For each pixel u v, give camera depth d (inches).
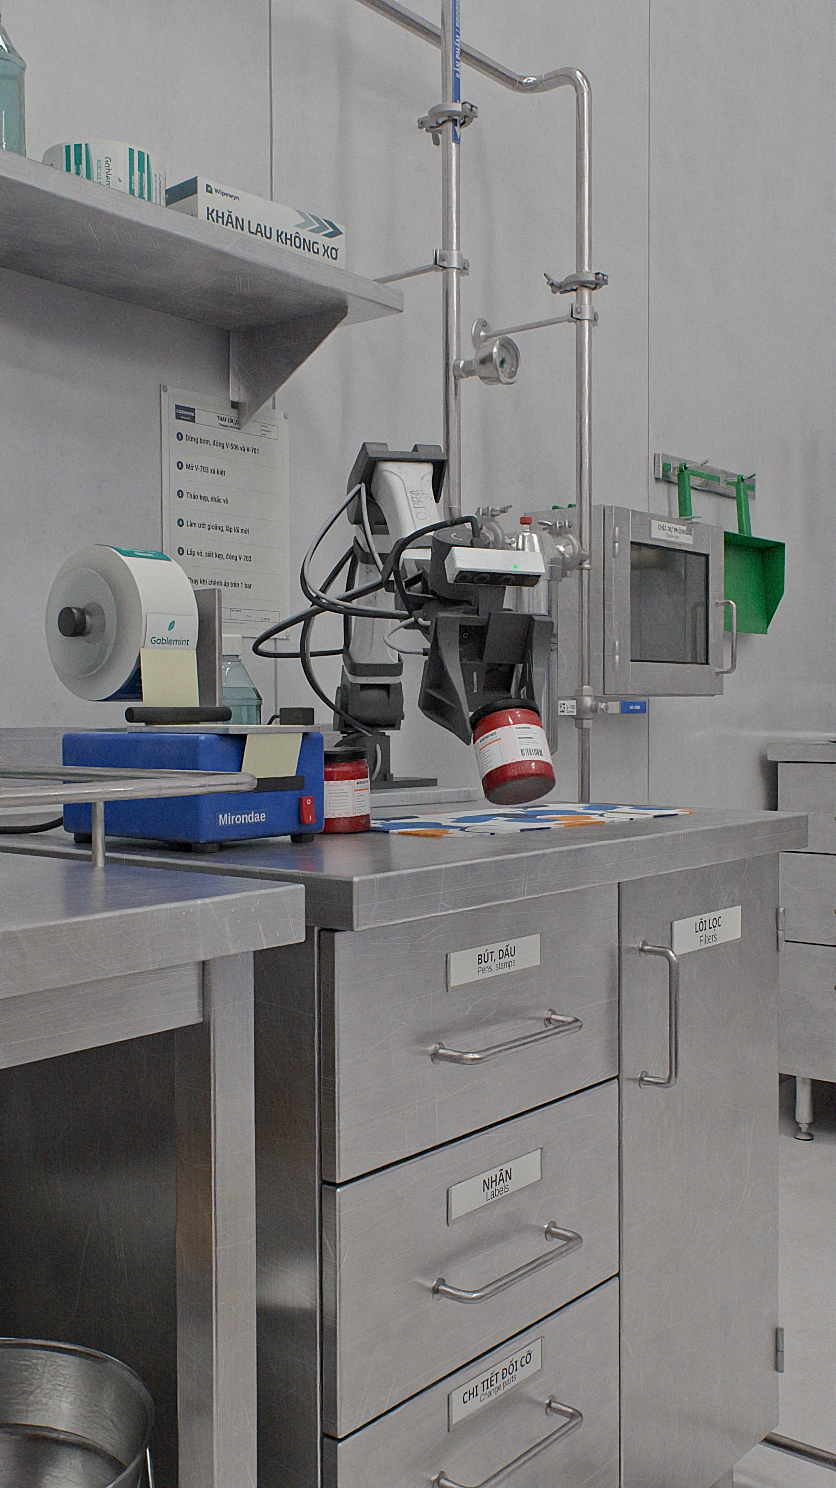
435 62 88.22
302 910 37.64
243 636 76.11
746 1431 61.28
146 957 33.54
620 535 92.67
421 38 81.88
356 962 41.13
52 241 60.62
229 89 74.88
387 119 84.78
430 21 87.78
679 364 112.71
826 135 133.70
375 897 39.94
